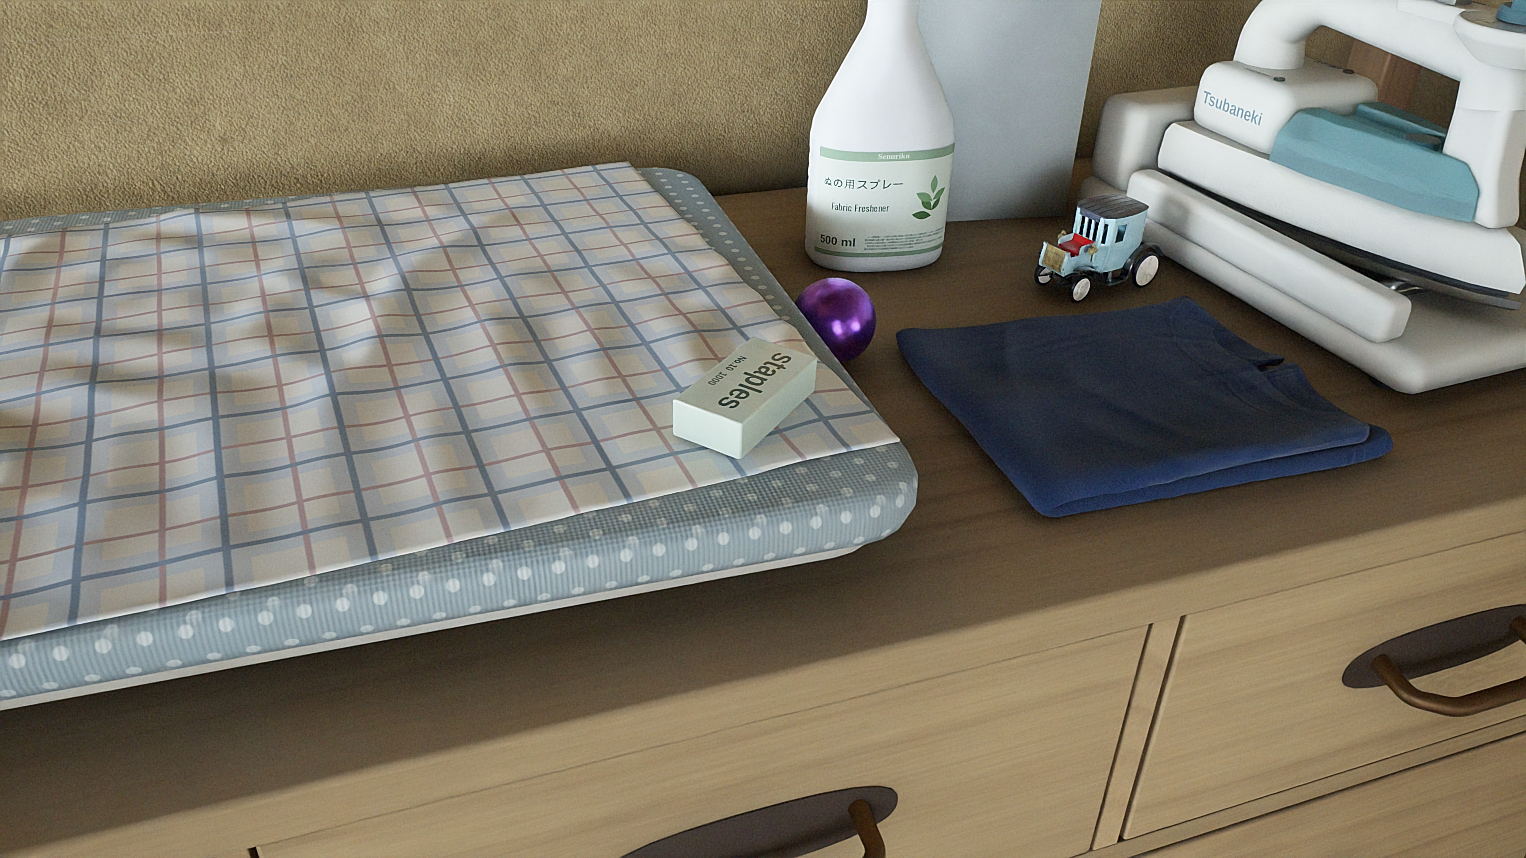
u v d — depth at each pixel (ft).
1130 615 1.478
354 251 1.890
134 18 2.067
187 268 1.817
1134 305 2.154
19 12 2.004
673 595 1.423
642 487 1.354
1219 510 1.607
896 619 1.397
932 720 1.469
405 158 2.351
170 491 1.320
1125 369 1.870
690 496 1.346
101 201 2.199
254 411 1.469
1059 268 2.117
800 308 1.869
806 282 2.197
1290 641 1.658
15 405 1.464
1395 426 1.812
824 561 1.487
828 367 1.615
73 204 2.185
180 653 1.165
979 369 1.851
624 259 1.896
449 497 1.321
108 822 1.117
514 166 2.436
